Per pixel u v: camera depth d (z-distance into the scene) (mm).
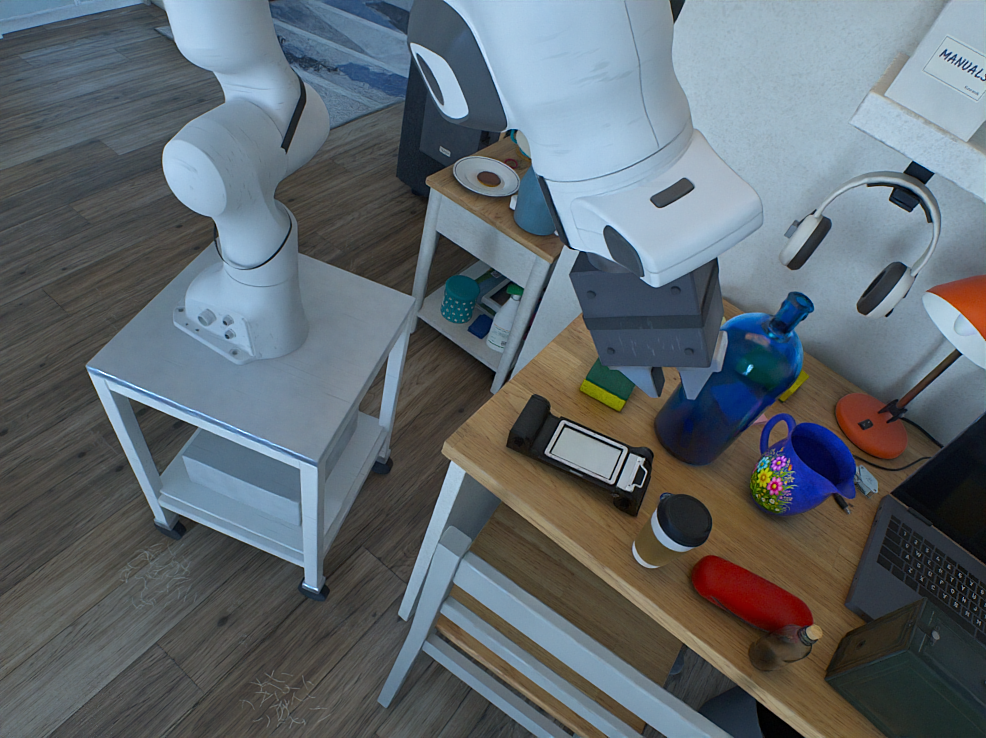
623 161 286
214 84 2599
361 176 2386
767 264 1040
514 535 1058
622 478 771
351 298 1087
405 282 2063
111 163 2141
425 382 1816
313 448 887
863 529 845
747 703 1169
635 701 570
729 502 825
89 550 1329
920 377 981
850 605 753
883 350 996
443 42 301
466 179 1492
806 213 952
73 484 1411
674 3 335
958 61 549
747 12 840
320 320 1041
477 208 1451
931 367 960
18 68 2405
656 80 270
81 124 2249
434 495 1593
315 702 1242
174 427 1557
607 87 262
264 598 1348
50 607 1242
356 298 1090
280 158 721
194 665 1236
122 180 2096
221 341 959
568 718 892
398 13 3440
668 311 365
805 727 663
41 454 1438
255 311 898
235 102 694
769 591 707
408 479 1606
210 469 1166
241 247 804
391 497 1564
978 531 816
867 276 947
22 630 1204
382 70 2952
